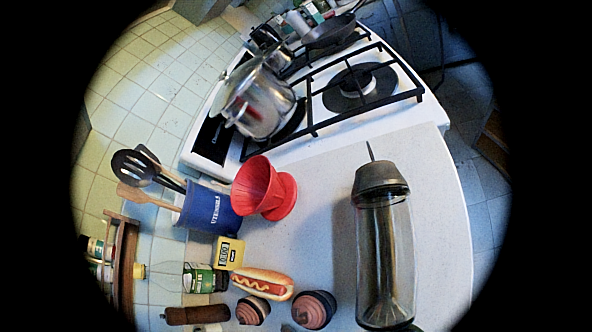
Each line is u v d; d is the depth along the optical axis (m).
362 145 0.263
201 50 0.549
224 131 0.501
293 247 0.274
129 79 0.292
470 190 0.594
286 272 0.260
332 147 0.339
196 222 0.305
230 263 0.317
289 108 0.396
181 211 0.275
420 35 0.658
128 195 0.176
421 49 0.760
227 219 0.358
